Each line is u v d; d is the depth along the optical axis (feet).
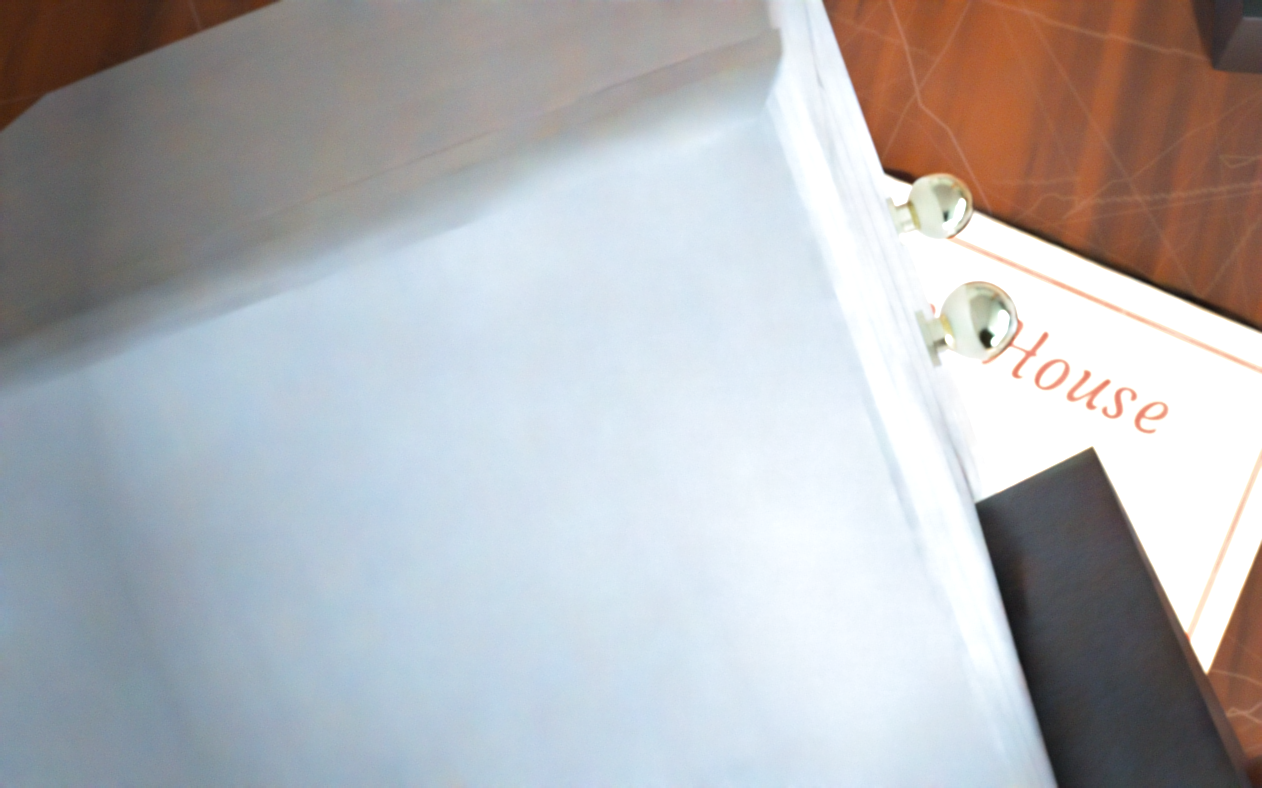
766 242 0.226
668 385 0.229
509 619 0.233
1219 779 0.241
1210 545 1.325
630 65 0.245
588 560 0.232
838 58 0.411
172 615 0.230
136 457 0.226
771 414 0.230
